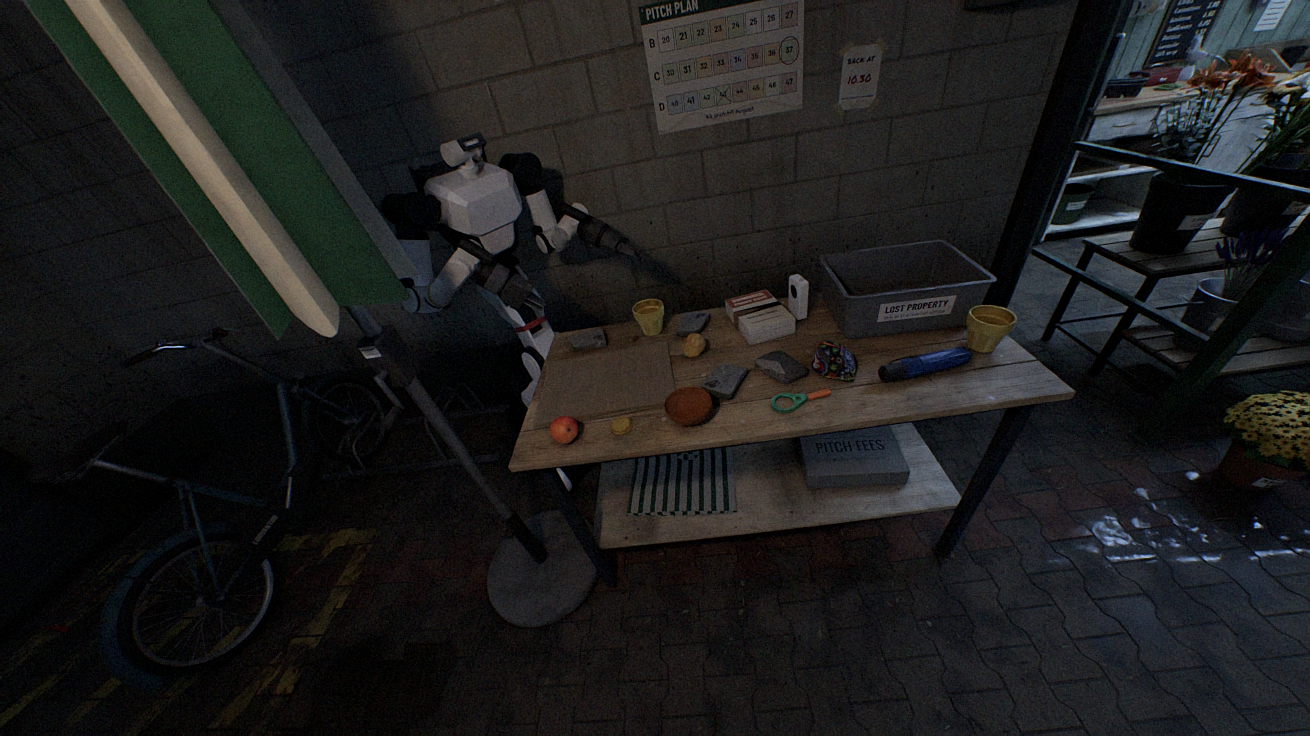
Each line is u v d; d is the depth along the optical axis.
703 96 1.562
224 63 0.563
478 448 2.250
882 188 1.794
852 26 1.431
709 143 1.676
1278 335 1.477
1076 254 2.743
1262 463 1.278
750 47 1.464
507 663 1.368
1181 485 1.417
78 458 1.190
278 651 1.521
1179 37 2.582
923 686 1.128
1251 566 1.187
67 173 1.670
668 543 1.623
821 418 0.955
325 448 2.039
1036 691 1.070
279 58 1.452
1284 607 1.094
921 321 1.113
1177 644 1.084
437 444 2.105
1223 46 2.622
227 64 0.565
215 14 0.541
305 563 1.830
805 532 1.559
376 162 1.689
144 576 1.307
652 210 1.848
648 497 1.517
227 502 2.248
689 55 1.478
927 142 1.675
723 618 1.370
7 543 1.816
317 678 1.420
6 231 1.820
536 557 1.535
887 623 1.269
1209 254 1.541
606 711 1.216
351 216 0.721
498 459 2.157
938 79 1.532
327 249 0.721
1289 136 1.380
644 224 1.888
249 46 0.616
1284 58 2.569
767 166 1.734
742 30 1.432
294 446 1.887
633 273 2.044
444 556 1.745
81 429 2.074
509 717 1.243
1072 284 1.915
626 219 1.872
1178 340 1.548
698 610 1.406
